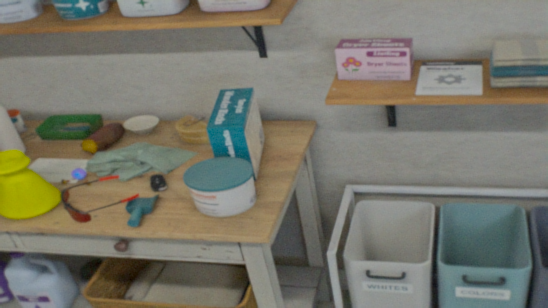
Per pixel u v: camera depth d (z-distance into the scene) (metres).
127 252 1.647
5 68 2.060
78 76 2.023
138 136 1.968
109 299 1.944
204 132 1.850
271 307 1.675
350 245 1.914
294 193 2.173
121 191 1.699
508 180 1.961
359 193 2.115
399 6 1.662
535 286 1.789
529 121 1.811
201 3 1.614
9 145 1.913
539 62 1.480
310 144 2.020
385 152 1.983
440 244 1.827
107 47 1.927
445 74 1.641
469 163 1.948
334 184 2.111
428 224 2.059
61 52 1.973
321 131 1.978
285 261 2.414
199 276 2.113
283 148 1.804
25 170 1.620
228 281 2.085
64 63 1.999
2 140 1.898
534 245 1.819
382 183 2.068
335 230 1.858
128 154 1.846
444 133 1.894
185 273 2.133
